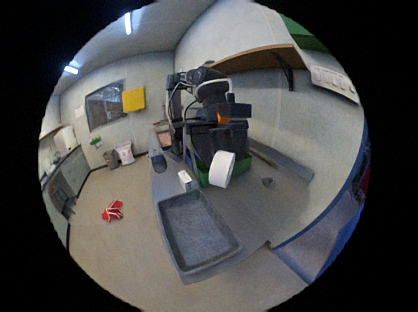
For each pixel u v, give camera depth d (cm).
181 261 15.6
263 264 48.7
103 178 156.1
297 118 34.9
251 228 23.6
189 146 37.2
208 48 65.4
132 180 158.4
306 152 35.0
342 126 12.7
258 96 51.2
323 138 24.5
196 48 80.5
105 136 168.0
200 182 40.5
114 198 117.9
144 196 130.0
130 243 66.5
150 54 127.5
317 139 27.7
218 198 34.7
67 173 70.8
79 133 117.8
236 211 29.5
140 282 28.6
